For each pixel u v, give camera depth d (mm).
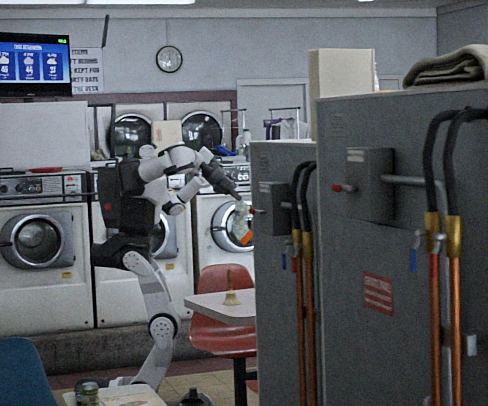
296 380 3229
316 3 12160
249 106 12493
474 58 2417
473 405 2012
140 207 4525
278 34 12461
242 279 5176
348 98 2504
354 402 2563
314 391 2854
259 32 12383
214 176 4483
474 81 2383
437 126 1929
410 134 2200
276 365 3412
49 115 6687
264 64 12433
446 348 2028
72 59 11692
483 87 1899
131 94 11900
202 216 6612
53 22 11598
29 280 6291
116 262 4621
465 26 12452
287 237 3226
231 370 6193
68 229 6310
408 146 2213
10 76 6864
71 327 6382
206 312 4388
